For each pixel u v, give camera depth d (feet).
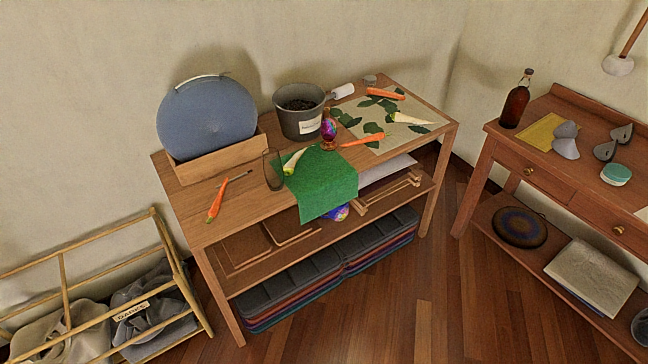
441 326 5.753
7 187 4.112
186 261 6.394
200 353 5.537
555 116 5.260
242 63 4.765
